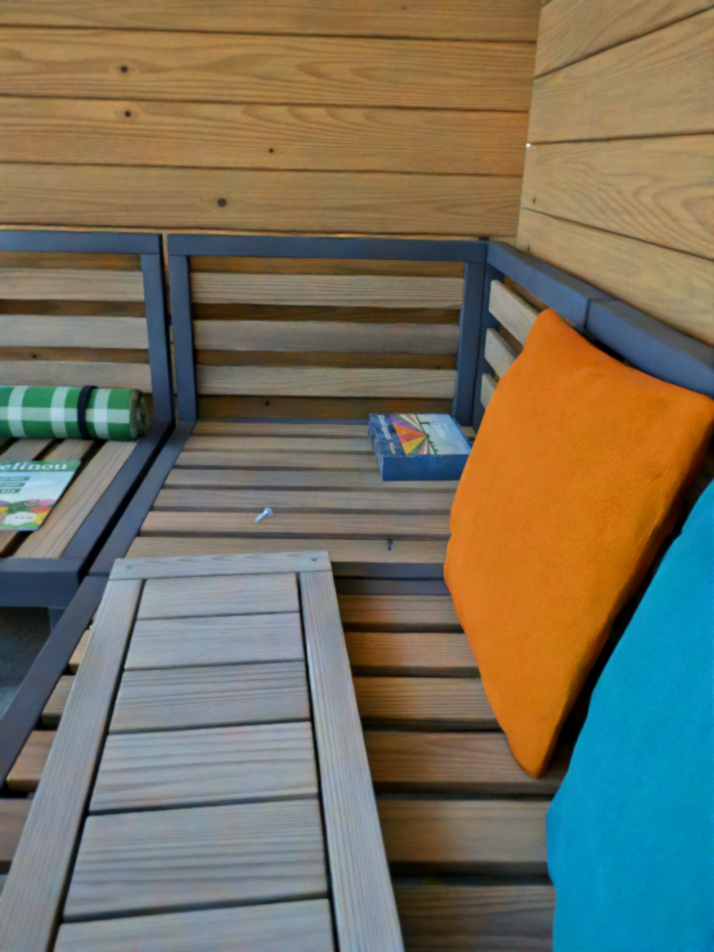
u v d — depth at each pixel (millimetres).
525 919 595
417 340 1629
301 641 882
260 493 1330
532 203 1510
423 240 1547
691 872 380
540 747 718
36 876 588
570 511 683
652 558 664
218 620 916
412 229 1624
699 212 813
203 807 664
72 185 1575
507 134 1555
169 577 1011
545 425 751
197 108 1524
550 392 764
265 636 889
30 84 1501
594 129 1151
